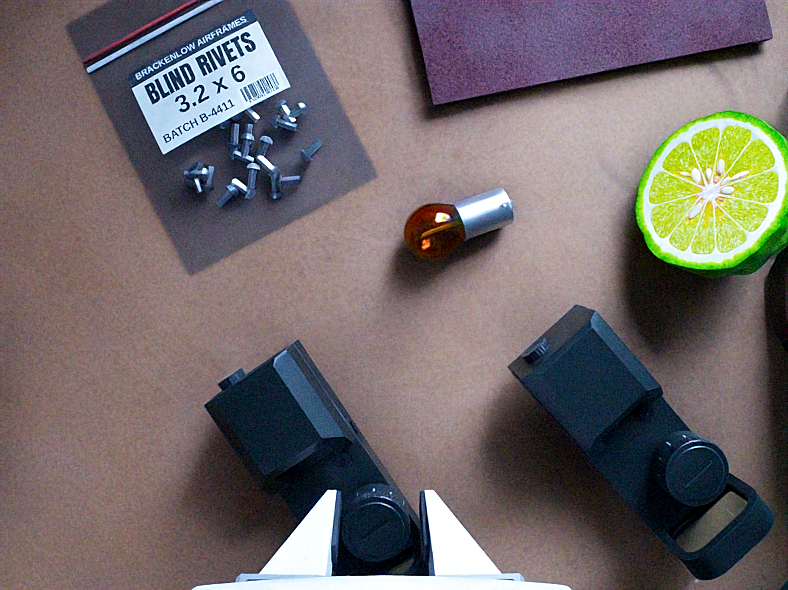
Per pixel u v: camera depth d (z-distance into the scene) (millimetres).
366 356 300
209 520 302
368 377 301
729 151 261
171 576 303
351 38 295
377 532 261
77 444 300
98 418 300
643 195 286
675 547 260
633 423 277
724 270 255
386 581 106
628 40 291
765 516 245
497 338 301
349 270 299
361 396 301
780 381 304
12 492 300
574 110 298
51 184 295
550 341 270
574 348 252
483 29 288
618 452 277
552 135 298
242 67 286
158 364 299
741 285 302
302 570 217
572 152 298
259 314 299
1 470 300
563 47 290
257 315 299
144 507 301
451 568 219
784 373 304
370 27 295
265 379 251
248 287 298
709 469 262
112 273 297
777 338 303
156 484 301
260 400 251
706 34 291
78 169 295
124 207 296
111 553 302
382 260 299
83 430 300
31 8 292
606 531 305
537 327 301
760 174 250
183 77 287
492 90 291
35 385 299
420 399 301
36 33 293
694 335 302
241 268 298
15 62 293
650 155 299
